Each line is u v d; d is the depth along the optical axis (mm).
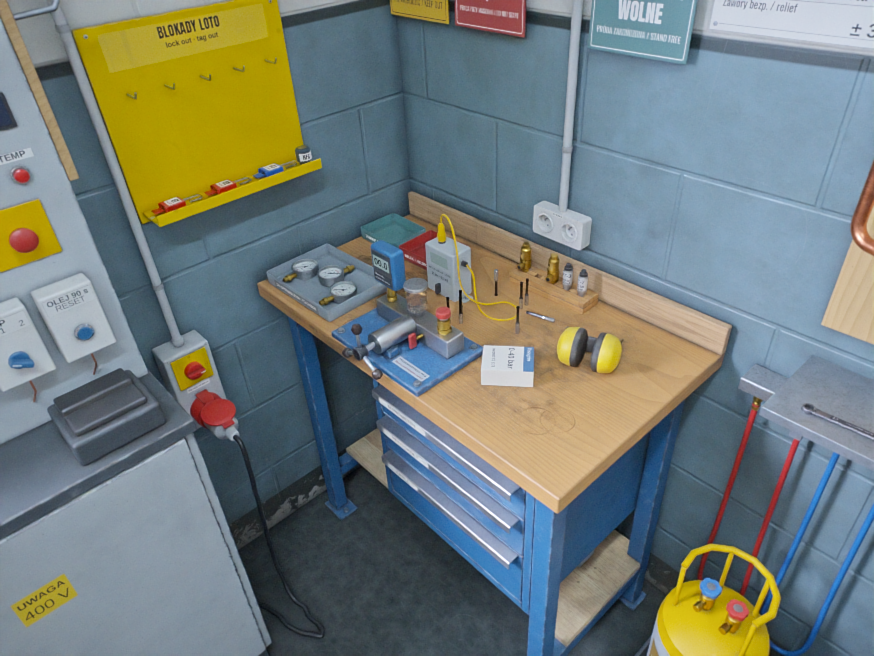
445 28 1588
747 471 1492
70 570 1218
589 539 1552
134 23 1291
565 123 1417
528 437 1217
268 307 1801
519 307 1435
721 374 1427
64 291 1156
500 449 1196
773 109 1113
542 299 1580
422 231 1829
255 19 1446
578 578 1750
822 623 1526
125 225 1446
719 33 1125
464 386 1341
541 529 1270
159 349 1606
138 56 1319
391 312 1483
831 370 1215
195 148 1473
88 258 1204
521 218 1677
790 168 1134
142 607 1375
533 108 1493
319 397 1932
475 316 1539
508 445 1203
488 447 1202
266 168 1568
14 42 1006
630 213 1420
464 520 1470
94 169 1357
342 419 2202
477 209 1790
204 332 1695
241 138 1537
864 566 1375
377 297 1628
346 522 2181
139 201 1437
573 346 1310
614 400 1283
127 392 1232
